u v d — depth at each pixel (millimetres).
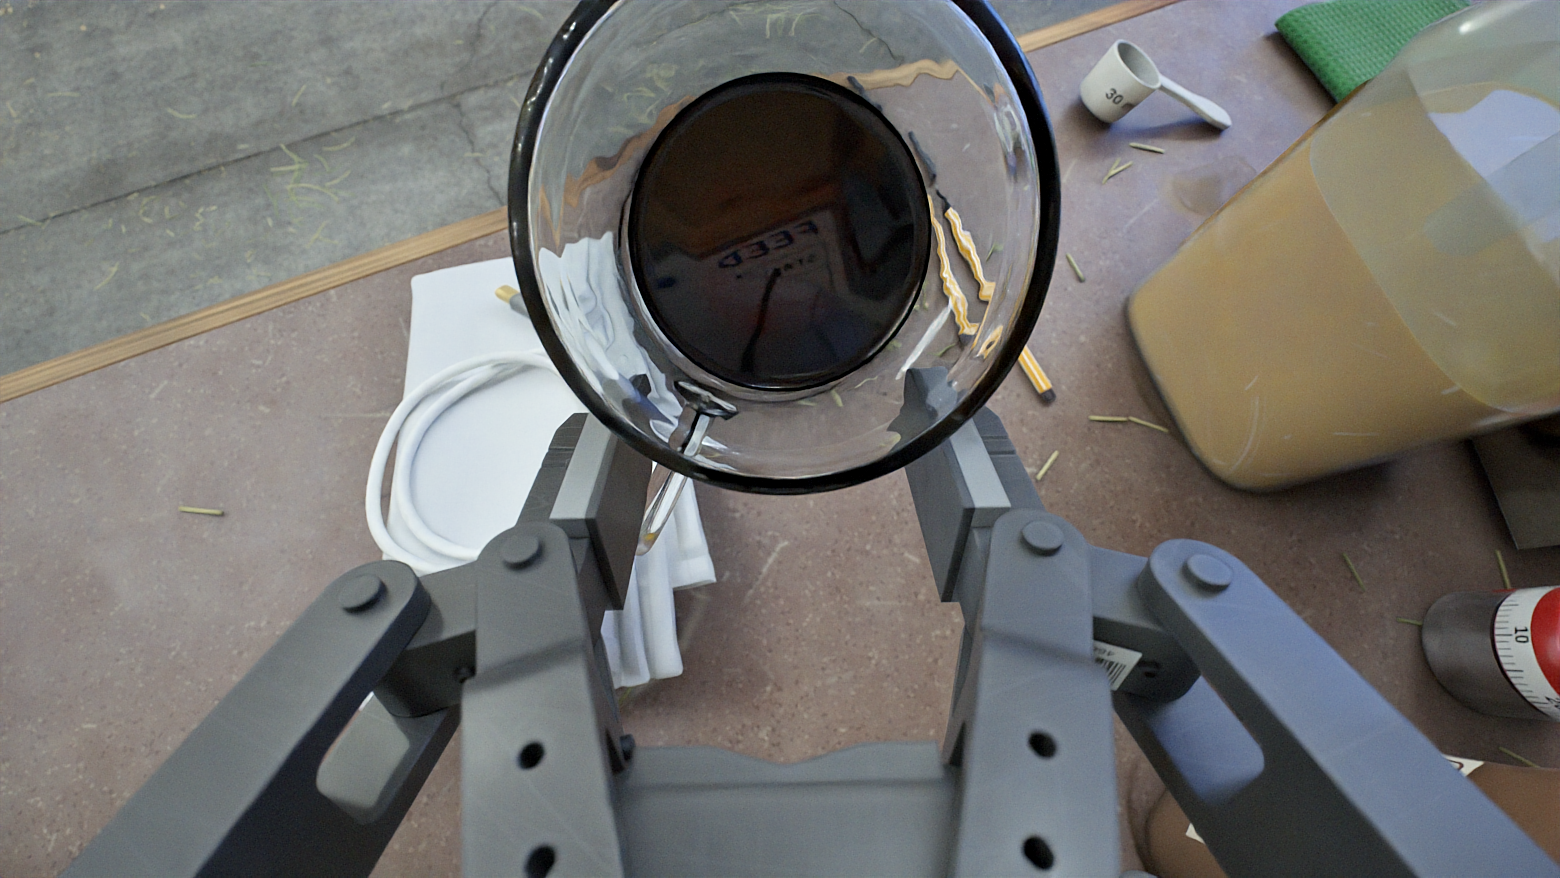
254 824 57
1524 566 335
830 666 302
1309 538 334
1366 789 54
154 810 56
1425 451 354
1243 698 64
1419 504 343
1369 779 55
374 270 357
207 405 328
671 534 284
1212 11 457
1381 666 315
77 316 1292
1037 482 337
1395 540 336
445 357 301
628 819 56
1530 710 281
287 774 60
